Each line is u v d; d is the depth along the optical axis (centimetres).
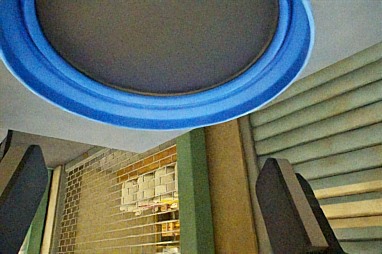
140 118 25.7
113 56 20.0
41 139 290.7
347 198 118.3
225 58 21.1
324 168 127.2
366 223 111.5
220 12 16.8
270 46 19.8
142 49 19.3
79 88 22.1
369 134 117.3
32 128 31.7
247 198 147.4
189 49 19.6
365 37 20.8
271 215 10.4
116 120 24.4
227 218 154.1
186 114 26.2
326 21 18.9
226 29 18.2
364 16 18.8
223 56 20.8
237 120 165.2
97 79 22.9
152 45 18.9
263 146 153.4
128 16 16.6
